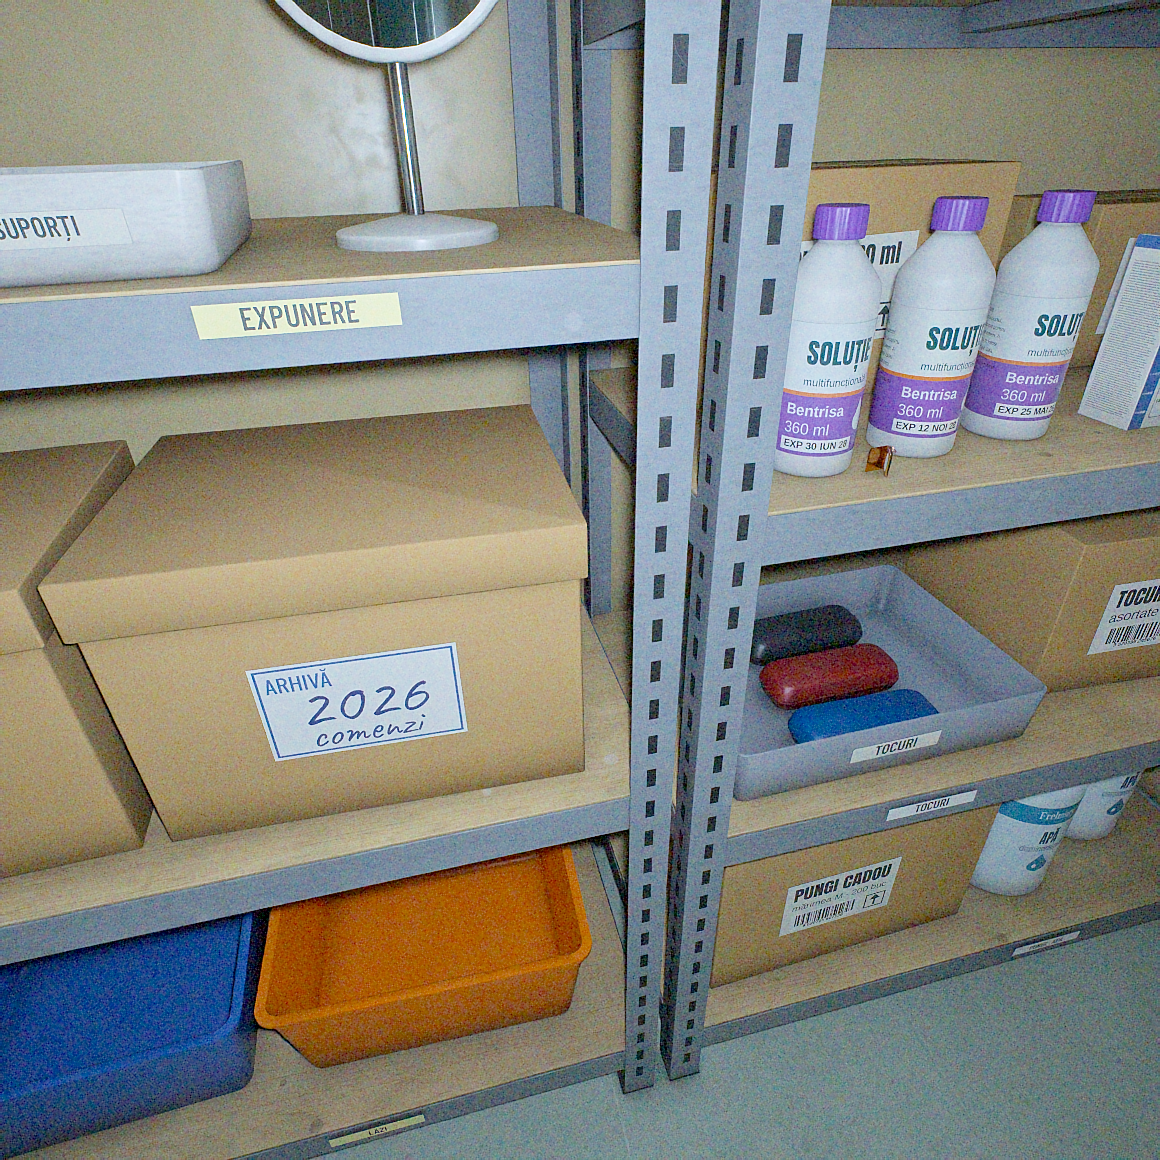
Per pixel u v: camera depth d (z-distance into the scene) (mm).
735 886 798
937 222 519
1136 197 754
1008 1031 941
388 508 541
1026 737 785
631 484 945
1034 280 551
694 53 354
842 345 502
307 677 534
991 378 598
